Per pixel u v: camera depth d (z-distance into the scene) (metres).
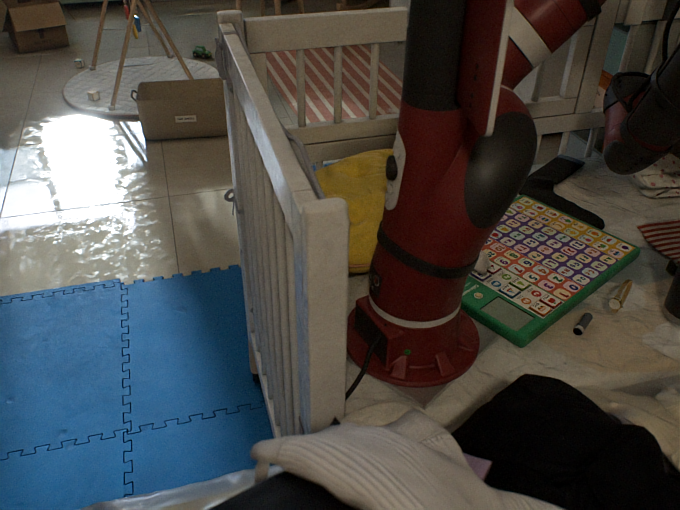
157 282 2.054
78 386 1.701
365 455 0.439
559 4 0.882
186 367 1.759
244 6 4.598
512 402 0.746
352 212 1.145
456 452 0.589
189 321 1.908
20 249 2.209
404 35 1.264
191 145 2.847
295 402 0.965
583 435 0.681
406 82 0.760
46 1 4.026
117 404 1.653
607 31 1.379
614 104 1.183
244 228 1.365
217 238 2.272
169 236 2.279
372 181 1.202
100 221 2.353
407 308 0.895
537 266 1.150
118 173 2.640
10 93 3.298
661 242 1.244
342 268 0.674
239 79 0.977
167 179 2.603
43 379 1.719
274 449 0.482
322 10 4.534
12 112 3.111
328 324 0.715
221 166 2.695
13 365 1.759
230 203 2.460
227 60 1.102
